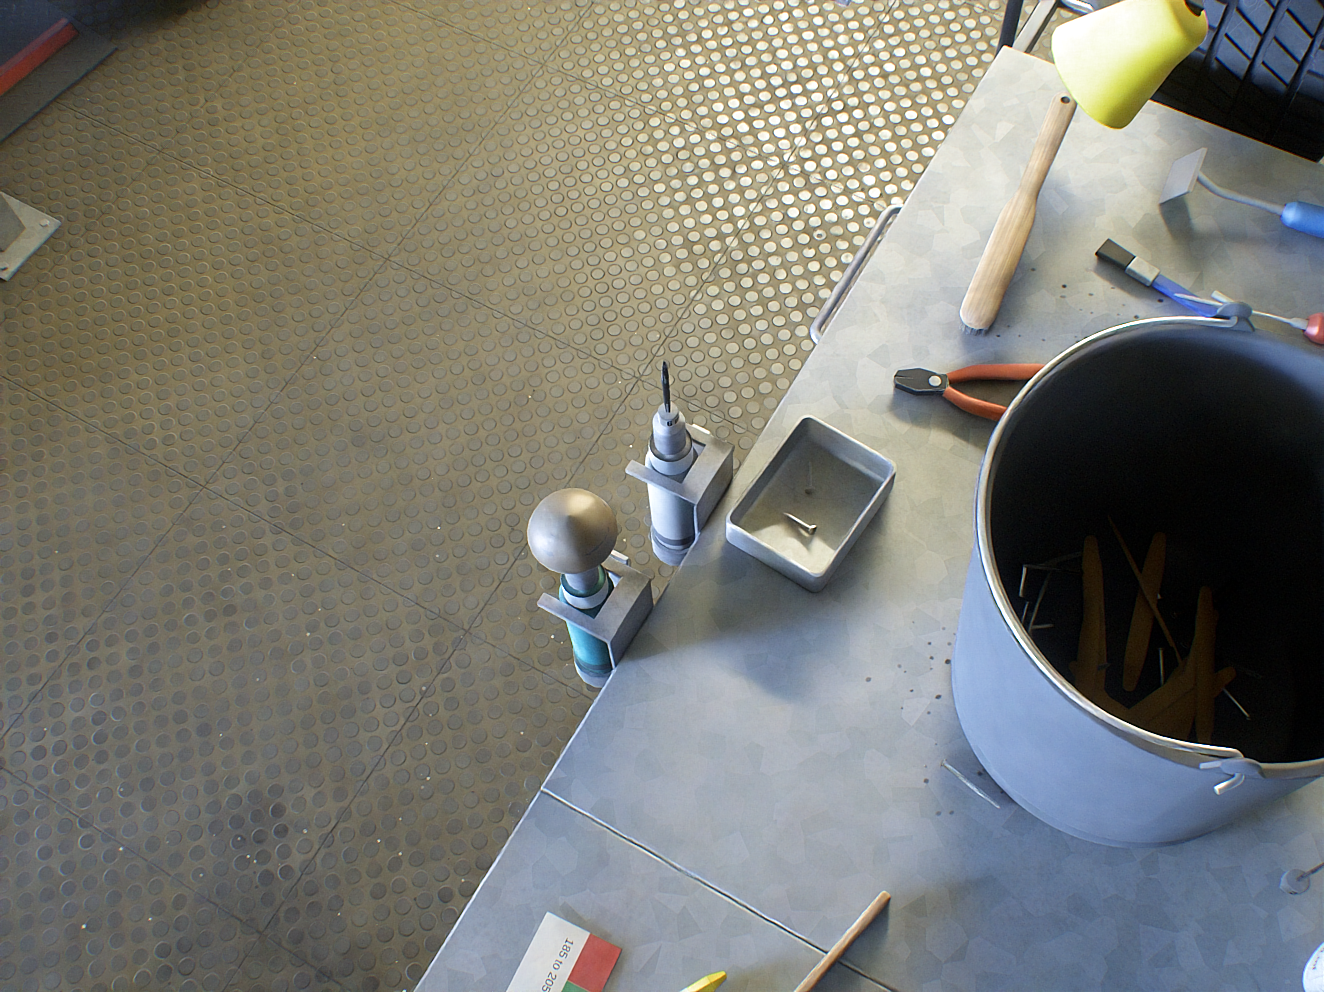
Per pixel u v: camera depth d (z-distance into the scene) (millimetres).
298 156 2481
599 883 999
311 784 1964
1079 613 1071
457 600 2084
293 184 2453
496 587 2091
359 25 2620
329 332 2309
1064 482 1017
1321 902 976
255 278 2364
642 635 1084
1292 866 988
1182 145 1282
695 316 2298
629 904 992
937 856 999
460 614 2073
